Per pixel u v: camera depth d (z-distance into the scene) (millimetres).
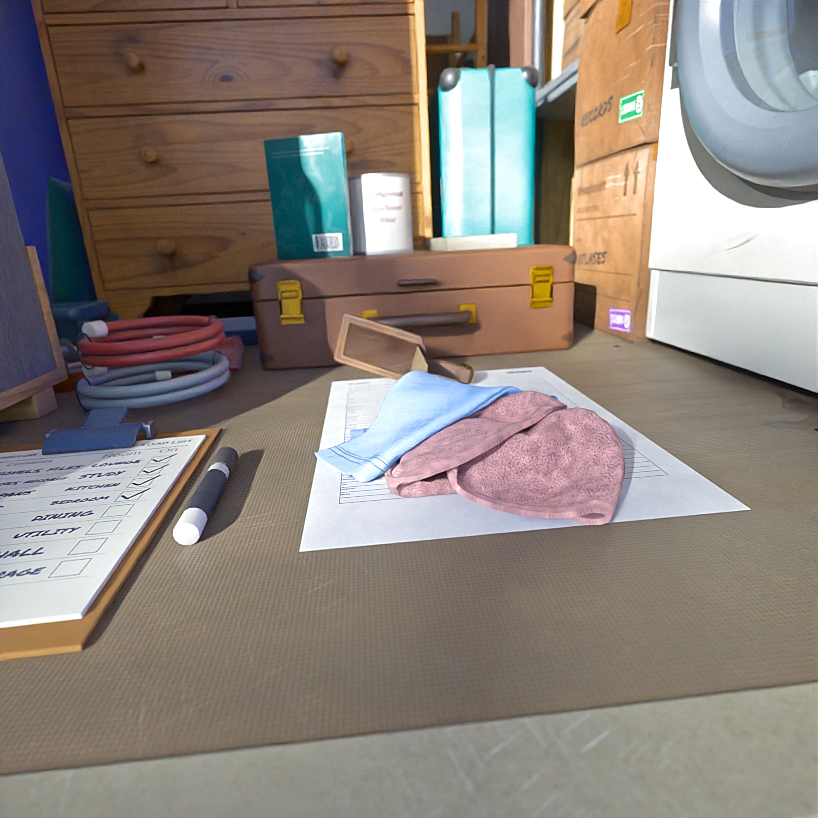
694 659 232
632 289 853
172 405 662
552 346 840
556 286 812
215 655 250
